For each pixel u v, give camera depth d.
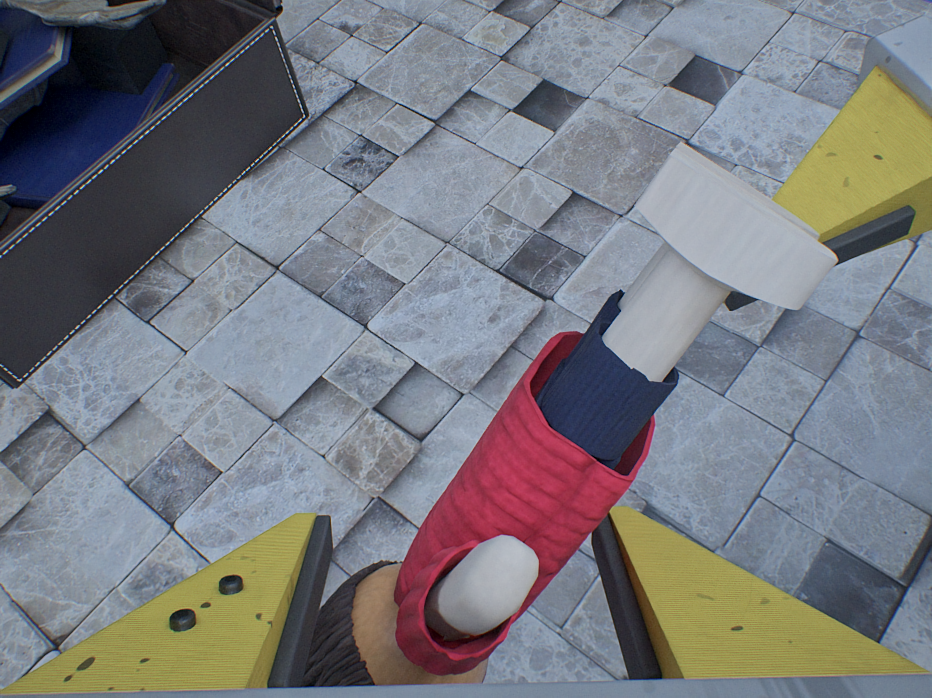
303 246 0.482
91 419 0.435
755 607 0.085
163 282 0.479
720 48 0.535
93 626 0.376
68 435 0.431
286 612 0.091
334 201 0.499
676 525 0.372
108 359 0.454
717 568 0.094
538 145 0.506
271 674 0.083
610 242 0.461
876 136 0.130
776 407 0.398
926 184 0.125
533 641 0.352
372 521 0.388
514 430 0.087
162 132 0.447
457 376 0.425
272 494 0.401
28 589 0.388
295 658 0.086
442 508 0.095
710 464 0.386
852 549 0.359
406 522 0.386
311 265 0.474
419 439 0.409
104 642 0.081
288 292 0.466
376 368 0.433
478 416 0.412
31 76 0.451
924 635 0.338
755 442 0.390
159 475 0.413
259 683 0.079
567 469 0.084
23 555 0.398
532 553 0.071
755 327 0.422
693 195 0.076
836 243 0.127
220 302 0.467
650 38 0.547
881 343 0.410
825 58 0.520
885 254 0.438
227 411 0.428
